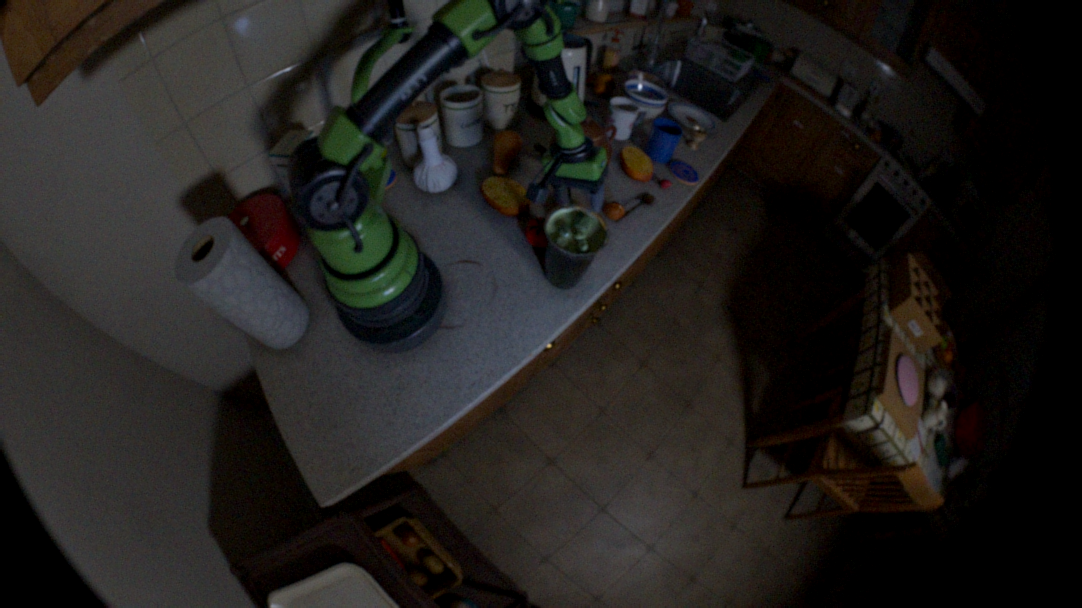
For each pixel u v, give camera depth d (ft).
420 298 1.399
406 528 2.437
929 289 1.655
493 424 3.732
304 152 0.856
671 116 3.022
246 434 2.531
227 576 0.750
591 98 3.143
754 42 4.975
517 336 1.563
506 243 1.931
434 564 2.127
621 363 4.265
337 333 1.523
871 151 3.851
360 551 1.190
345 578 1.028
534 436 3.634
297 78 1.691
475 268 1.815
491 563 2.279
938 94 2.262
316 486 1.009
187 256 0.929
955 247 2.256
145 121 1.030
